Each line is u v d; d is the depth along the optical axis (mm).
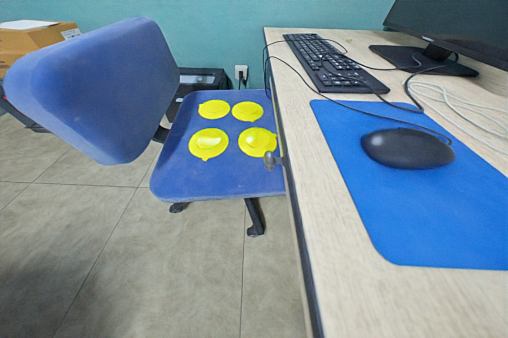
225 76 1177
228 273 541
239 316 472
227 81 1170
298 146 240
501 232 158
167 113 1022
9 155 880
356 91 350
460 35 404
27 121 934
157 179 415
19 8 919
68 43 263
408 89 373
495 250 147
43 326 452
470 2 391
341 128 268
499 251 147
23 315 466
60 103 224
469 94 366
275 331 453
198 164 447
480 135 265
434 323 117
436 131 248
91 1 883
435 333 113
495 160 227
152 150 924
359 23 910
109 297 495
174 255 574
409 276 135
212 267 552
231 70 1142
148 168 836
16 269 539
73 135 253
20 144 939
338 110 305
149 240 605
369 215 168
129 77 352
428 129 253
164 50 529
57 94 221
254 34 970
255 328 456
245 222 656
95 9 909
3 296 493
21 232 617
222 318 469
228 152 479
